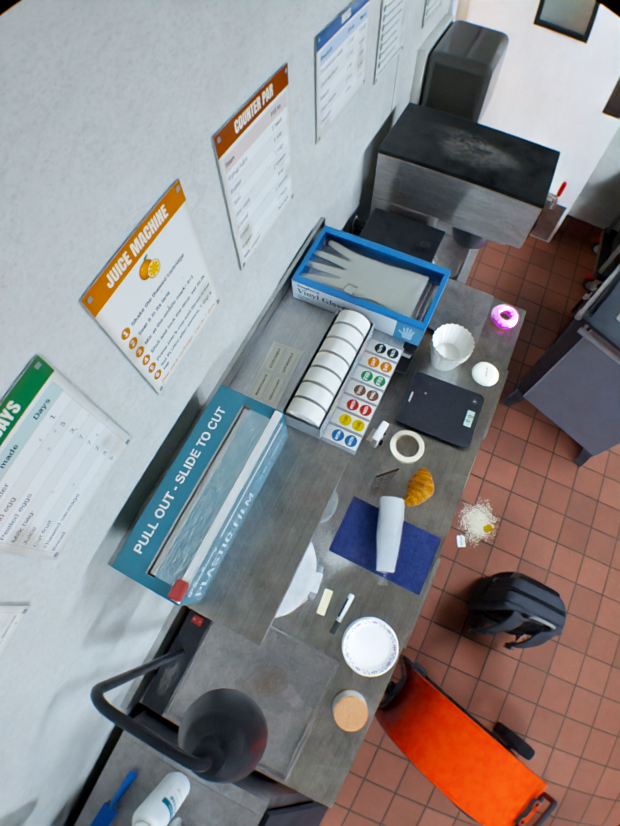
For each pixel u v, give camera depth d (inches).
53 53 11.26
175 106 17.20
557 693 76.30
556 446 93.94
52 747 31.41
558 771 71.06
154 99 15.97
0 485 16.94
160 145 17.54
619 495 89.60
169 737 45.13
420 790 71.25
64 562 23.97
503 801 47.61
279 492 32.11
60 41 11.22
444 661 79.32
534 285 109.51
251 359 36.17
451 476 56.21
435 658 79.60
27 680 24.58
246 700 31.99
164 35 14.71
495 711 75.73
